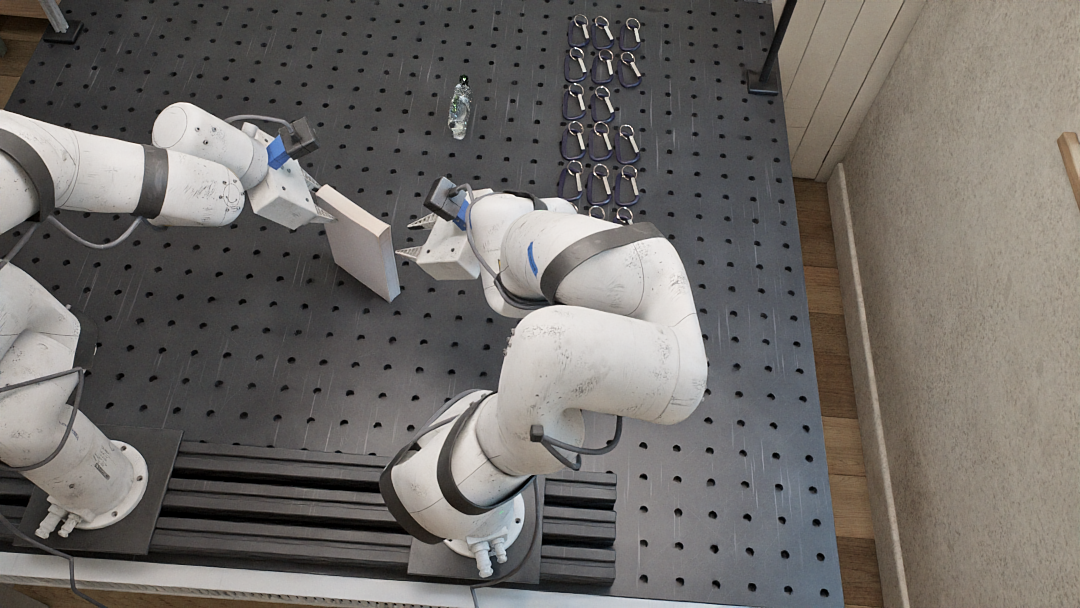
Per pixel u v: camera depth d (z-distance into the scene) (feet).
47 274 4.698
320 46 5.710
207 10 5.841
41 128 2.844
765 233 5.062
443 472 2.614
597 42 5.849
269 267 4.785
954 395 5.573
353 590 3.909
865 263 7.283
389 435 4.297
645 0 6.096
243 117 3.651
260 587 3.898
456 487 2.580
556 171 5.239
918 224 6.320
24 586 6.070
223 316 4.610
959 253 5.666
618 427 2.546
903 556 6.112
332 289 4.728
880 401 6.733
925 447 5.914
